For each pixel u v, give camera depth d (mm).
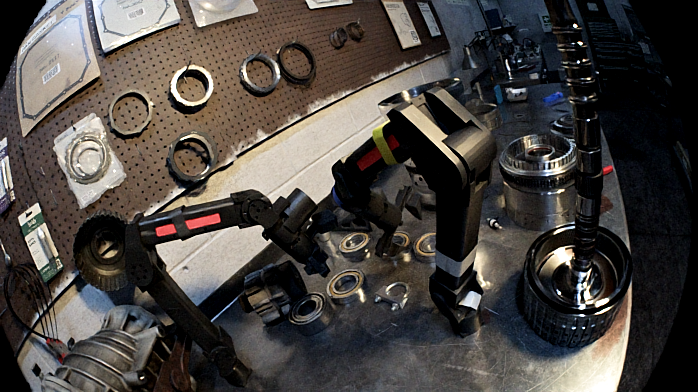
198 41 744
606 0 2059
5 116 278
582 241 321
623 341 244
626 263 282
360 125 1312
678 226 729
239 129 879
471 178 285
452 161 264
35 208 420
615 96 2734
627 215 1247
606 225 470
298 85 1028
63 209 503
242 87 873
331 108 1186
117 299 637
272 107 958
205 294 843
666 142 1278
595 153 251
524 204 595
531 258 428
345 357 545
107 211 558
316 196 1149
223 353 518
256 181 966
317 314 637
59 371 246
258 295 689
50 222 487
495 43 3209
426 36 1713
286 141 1042
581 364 281
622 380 526
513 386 332
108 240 606
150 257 433
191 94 756
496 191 823
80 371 264
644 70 2038
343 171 496
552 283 403
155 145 695
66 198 510
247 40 864
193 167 782
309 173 1121
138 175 666
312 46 1060
